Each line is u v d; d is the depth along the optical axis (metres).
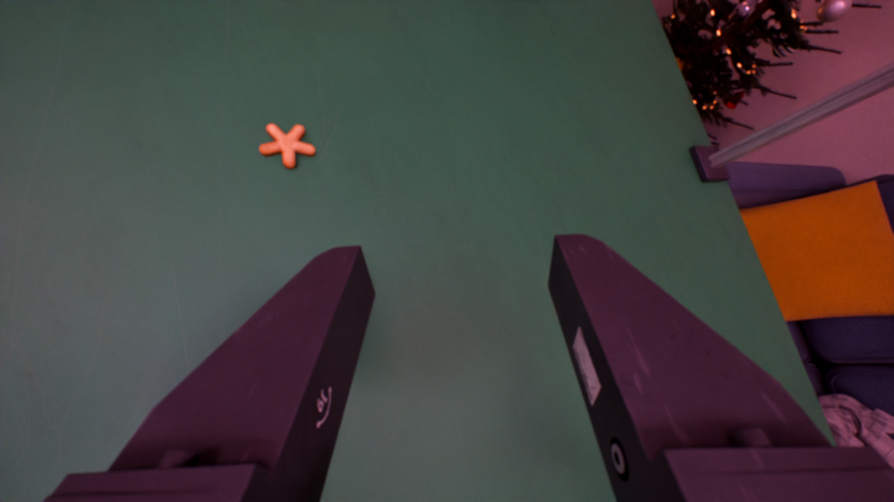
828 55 1.265
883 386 0.966
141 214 0.246
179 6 0.299
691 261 0.453
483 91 0.404
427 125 0.360
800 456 0.053
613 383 0.072
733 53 1.160
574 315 0.097
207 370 0.080
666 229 0.453
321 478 0.079
